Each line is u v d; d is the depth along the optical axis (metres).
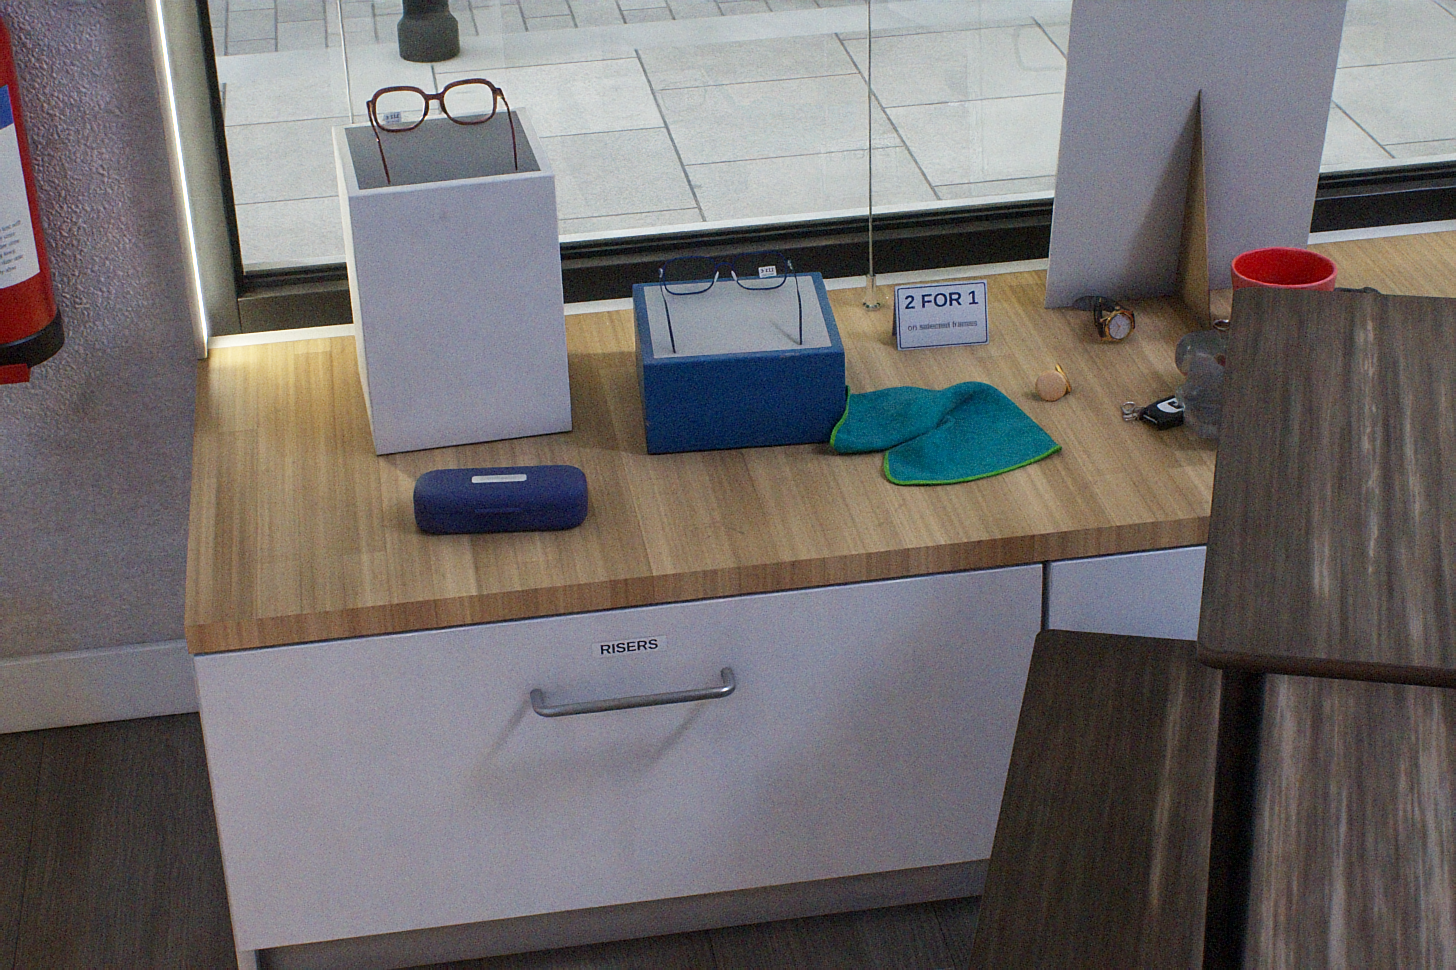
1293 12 2.715
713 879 2.566
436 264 2.540
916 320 2.799
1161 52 2.713
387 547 2.457
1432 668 1.695
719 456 2.600
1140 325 2.841
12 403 2.860
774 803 2.536
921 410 2.604
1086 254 2.852
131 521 2.949
